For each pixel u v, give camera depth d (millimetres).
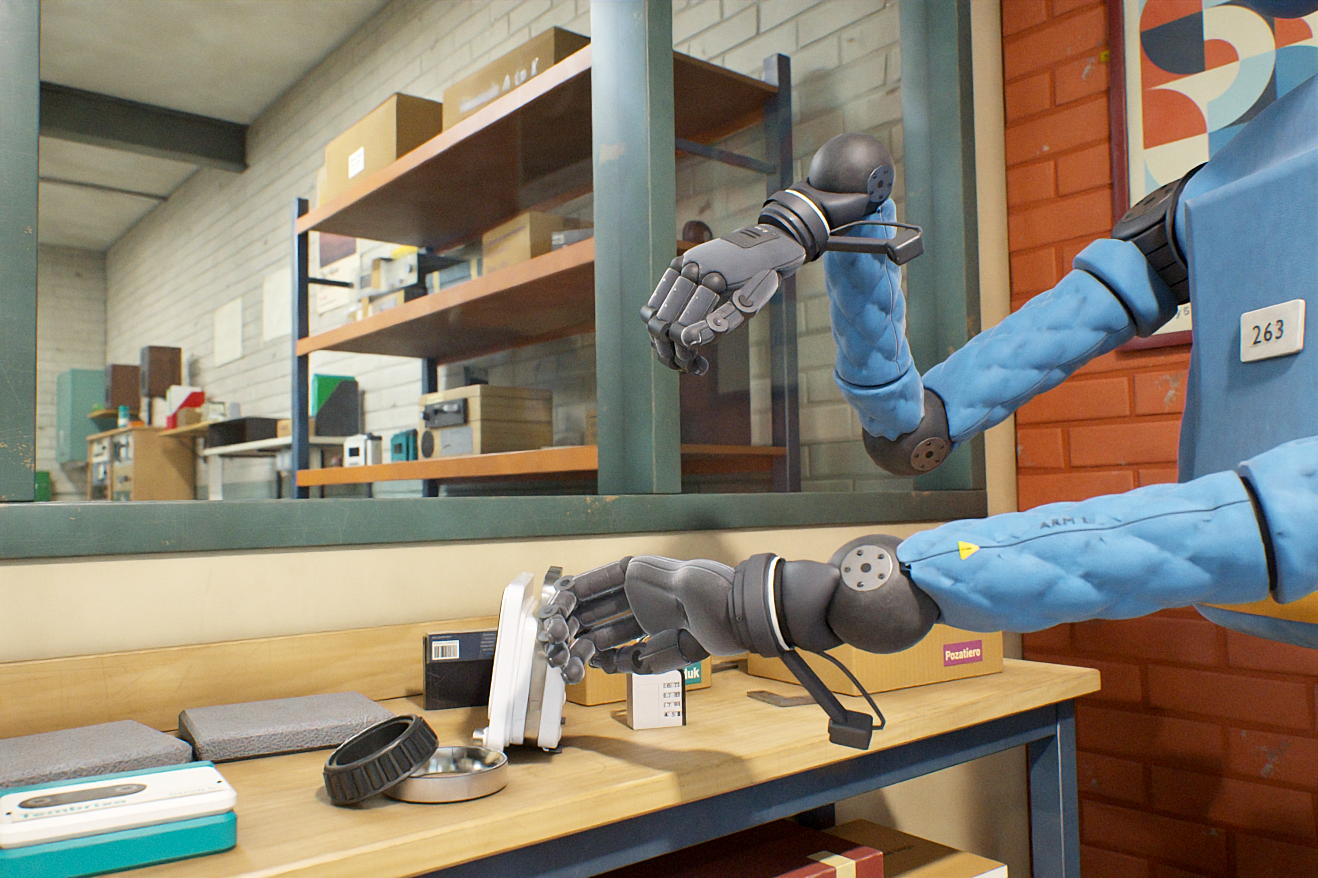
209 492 5228
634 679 836
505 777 671
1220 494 533
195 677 870
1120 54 1595
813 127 2107
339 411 3709
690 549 1260
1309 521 508
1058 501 1678
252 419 3965
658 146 1249
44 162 5313
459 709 929
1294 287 777
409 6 3554
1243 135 899
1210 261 865
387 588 1004
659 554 1228
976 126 1712
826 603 602
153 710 848
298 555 950
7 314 805
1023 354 1004
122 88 4393
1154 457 1560
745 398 2081
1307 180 769
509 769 718
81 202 6017
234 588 912
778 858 903
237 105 4600
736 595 627
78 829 517
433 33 3415
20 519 803
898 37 1945
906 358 968
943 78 1695
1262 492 520
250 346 4784
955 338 1668
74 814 519
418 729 652
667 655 682
